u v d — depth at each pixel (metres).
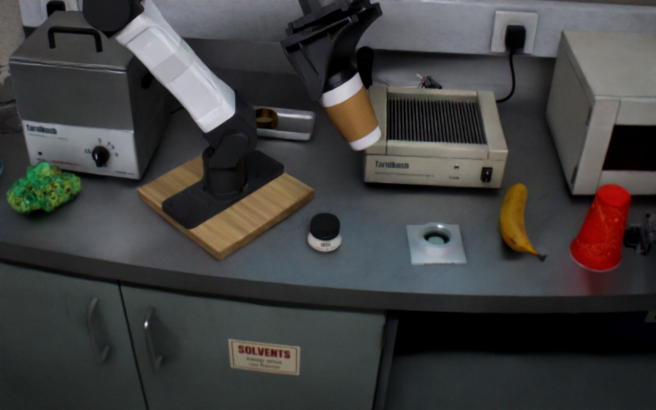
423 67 1.353
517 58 1.316
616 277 0.845
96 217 0.997
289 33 0.859
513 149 1.143
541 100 1.285
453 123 1.098
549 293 0.833
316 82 0.853
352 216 1.002
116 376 1.065
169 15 1.349
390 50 1.349
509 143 1.160
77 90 1.016
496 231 0.956
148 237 0.960
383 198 1.038
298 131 1.206
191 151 1.158
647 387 1.055
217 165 0.967
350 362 0.961
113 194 1.049
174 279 0.906
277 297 0.891
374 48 1.313
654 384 1.058
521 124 1.212
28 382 1.127
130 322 0.994
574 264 0.878
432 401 1.092
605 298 0.820
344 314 0.918
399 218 0.994
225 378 1.020
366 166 1.048
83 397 1.114
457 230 0.955
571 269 0.870
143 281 0.918
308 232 0.971
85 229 0.971
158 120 1.151
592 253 0.861
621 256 0.882
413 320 1.276
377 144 1.031
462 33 1.274
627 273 0.850
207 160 0.995
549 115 1.182
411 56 1.347
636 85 0.960
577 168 0.987
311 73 0.854
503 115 1.242
